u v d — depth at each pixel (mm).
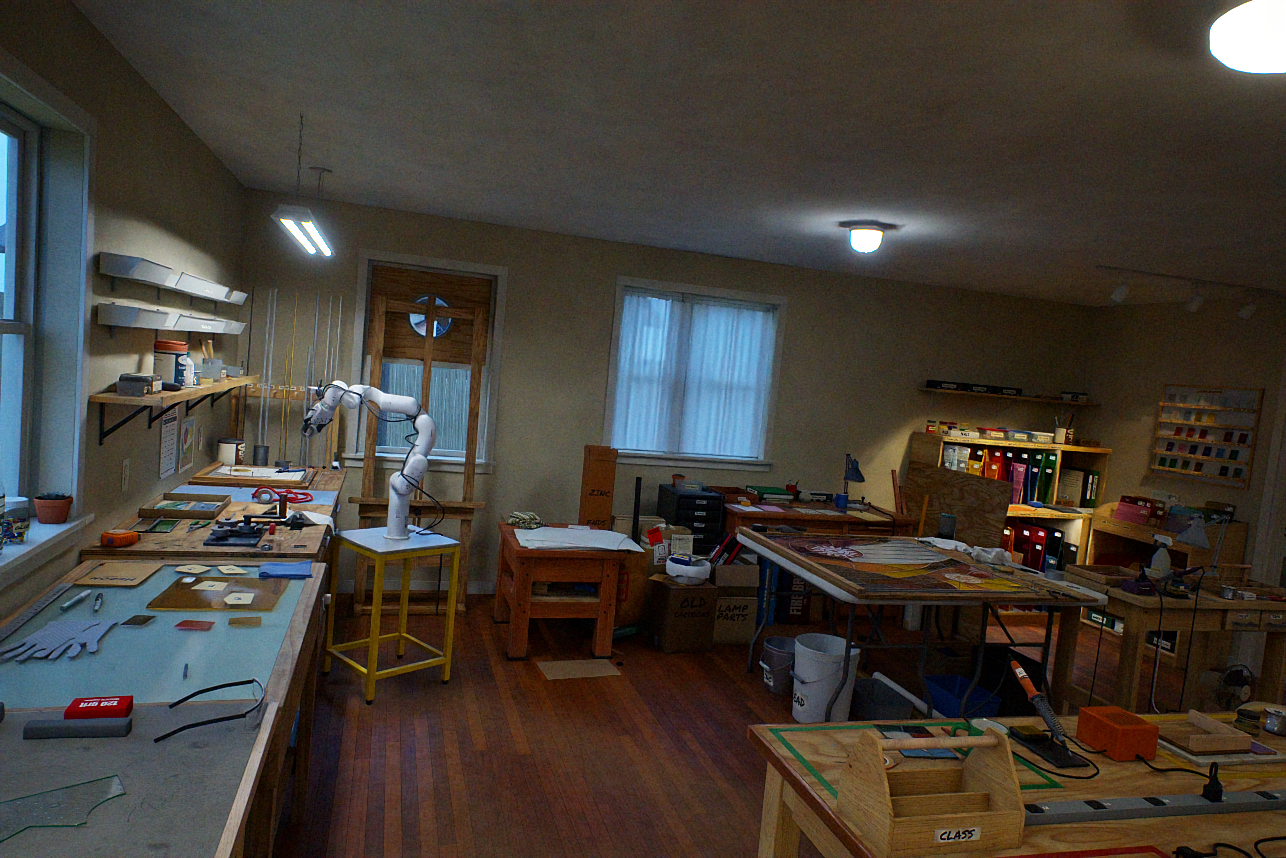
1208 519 5495
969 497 5631
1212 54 1925
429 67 2474
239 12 2209
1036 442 6407
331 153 3747
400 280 5291
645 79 2393
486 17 2068
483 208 4762
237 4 2157
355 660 4163
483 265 5279
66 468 2470
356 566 4934
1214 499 5655
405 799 2941
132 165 2832
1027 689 2052
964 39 1943
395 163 3816
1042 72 2097
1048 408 6677
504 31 2144
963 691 4343
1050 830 1631
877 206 3755
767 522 5285
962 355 6396
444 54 2353
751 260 5817
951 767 1699
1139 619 3884
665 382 5761
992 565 4211
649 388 5740
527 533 4622
